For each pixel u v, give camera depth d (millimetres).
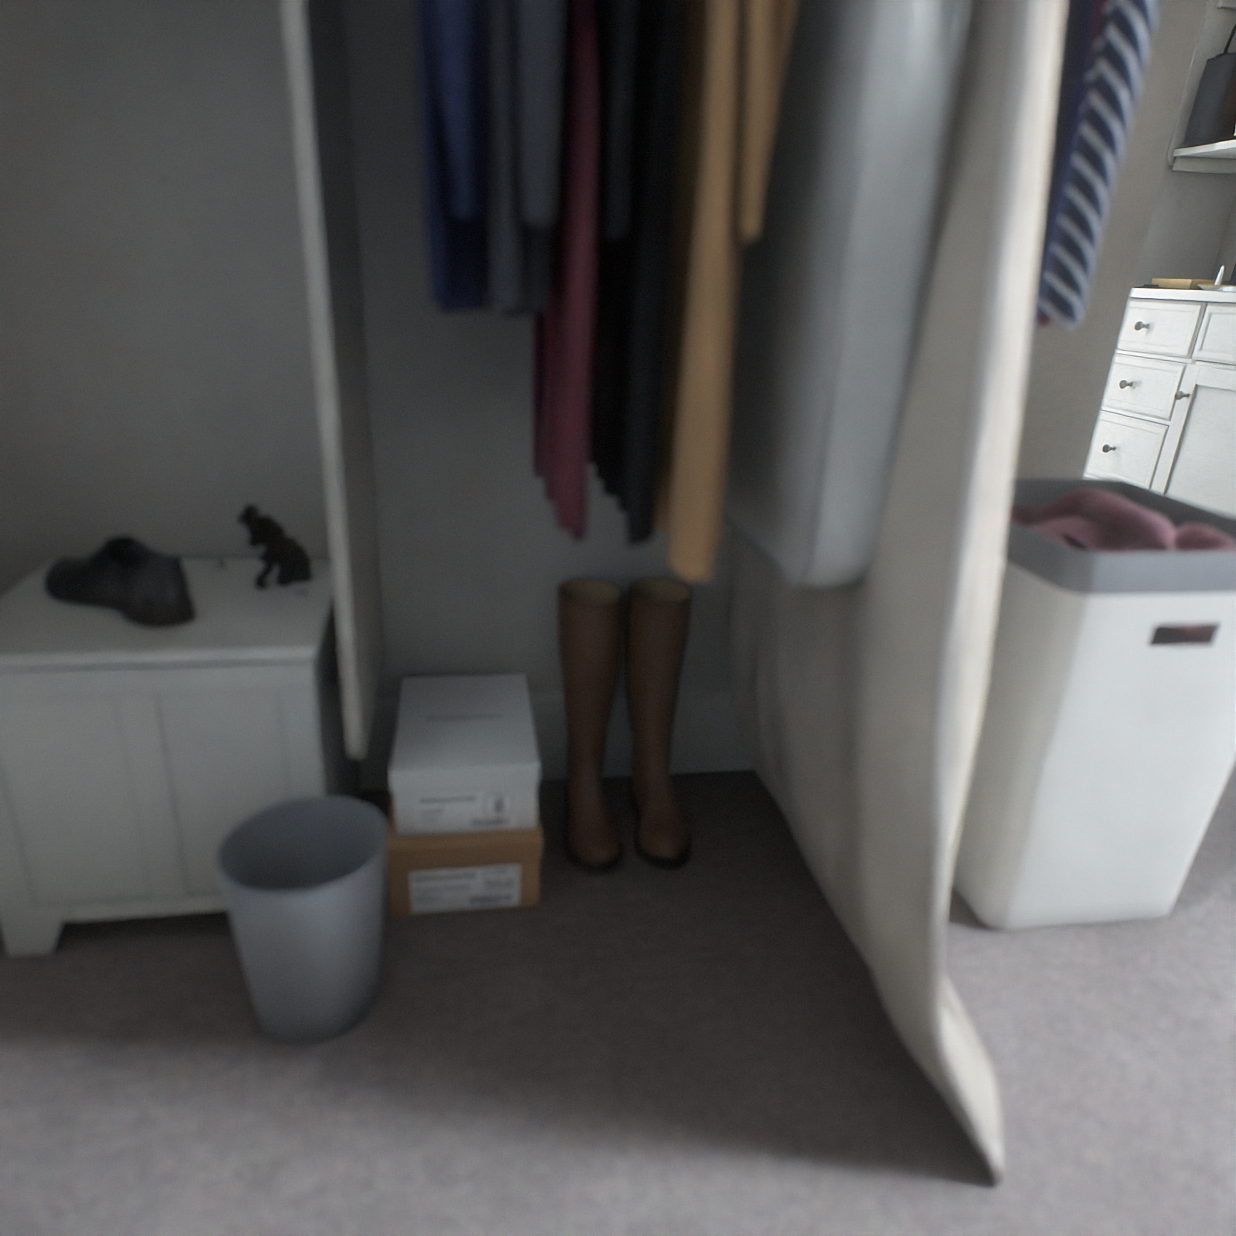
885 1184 983
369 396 1399
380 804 1607
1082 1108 1086
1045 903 1355
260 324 1335
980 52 787
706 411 881
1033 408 1623
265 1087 1061
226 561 1422
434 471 1460
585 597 1551
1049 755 1235
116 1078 1066
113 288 1287
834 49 834
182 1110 1030
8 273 1261
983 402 835
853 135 793
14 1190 941
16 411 1328
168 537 1432
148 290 1295
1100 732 1232
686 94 937
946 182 821
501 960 1264
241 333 1336
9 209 1233
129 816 1190
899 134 784
